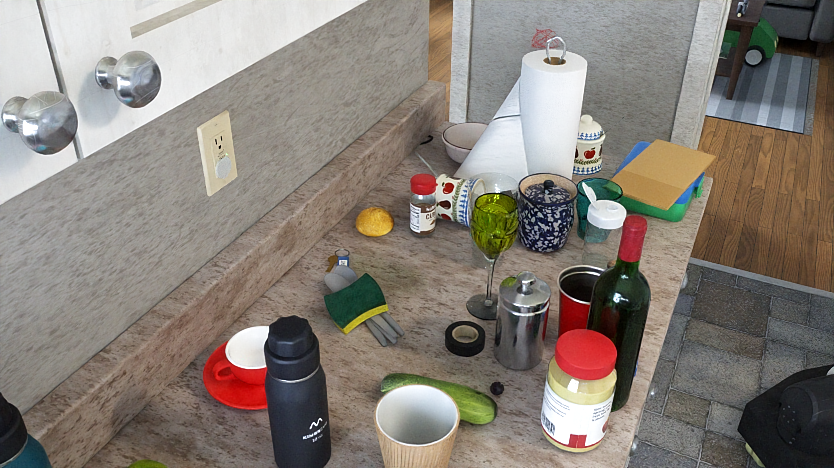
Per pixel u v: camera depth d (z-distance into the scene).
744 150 3.746
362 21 1.461
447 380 1.124
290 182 1.367
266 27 0.603
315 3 0.658
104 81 0.461
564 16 2.628
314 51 1.332
